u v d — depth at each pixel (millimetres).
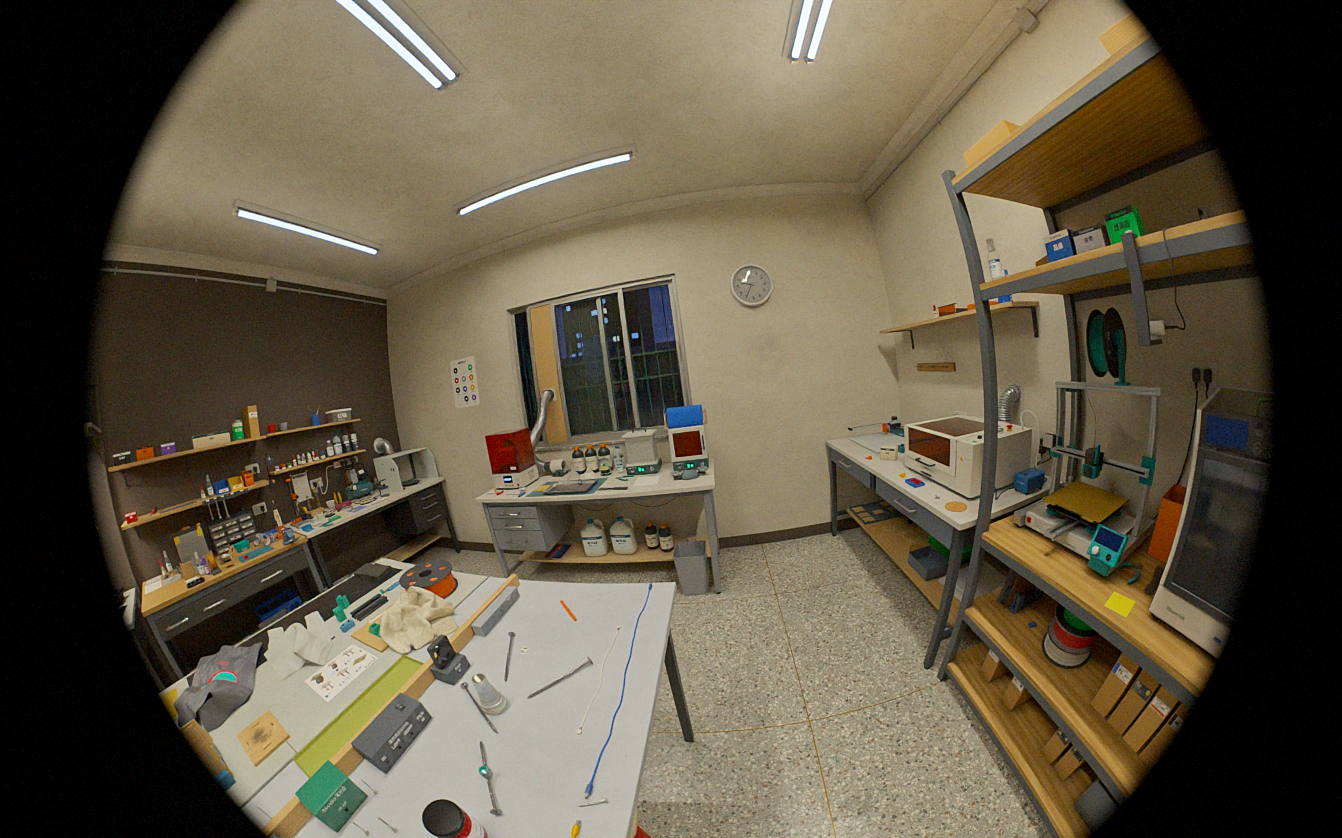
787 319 2250
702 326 2308
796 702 979
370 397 2331
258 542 868
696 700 1084
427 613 642
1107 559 308
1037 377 917
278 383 1352
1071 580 388
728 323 2290
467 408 2535
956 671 747
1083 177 376
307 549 1104
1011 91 530
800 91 1146
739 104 1265
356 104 599
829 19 676
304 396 1602
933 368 1724
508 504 1951
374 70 504
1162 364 291
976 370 1338
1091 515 422
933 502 1026
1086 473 490
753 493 2379
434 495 2465
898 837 277
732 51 910
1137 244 174
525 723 394
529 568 2361
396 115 783
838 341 2229
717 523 2423
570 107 1145
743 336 2289
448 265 2415
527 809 219
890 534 1750
